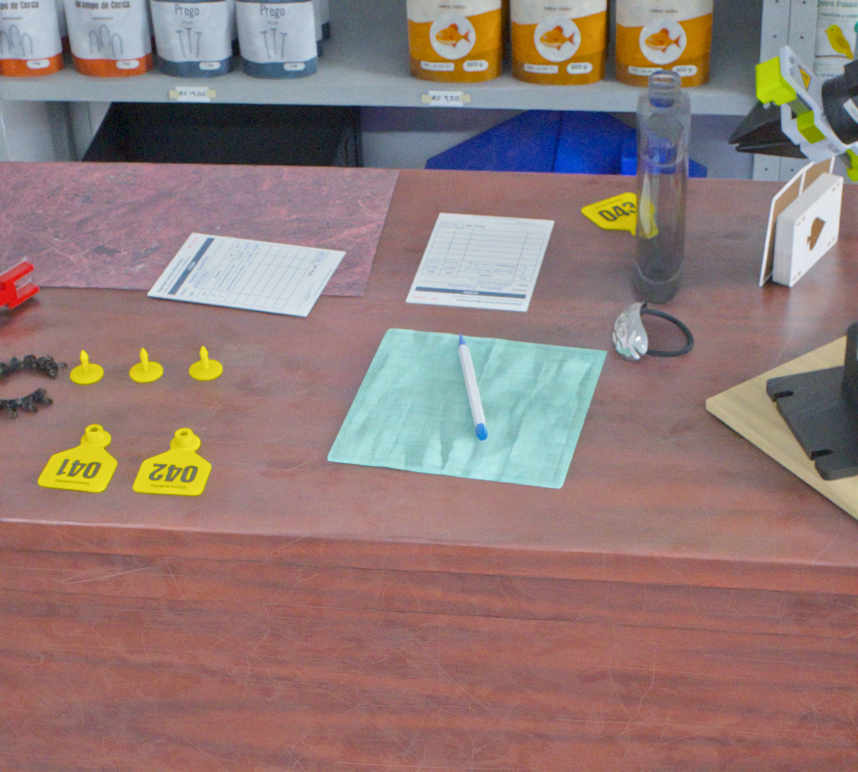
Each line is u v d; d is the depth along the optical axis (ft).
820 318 5.906
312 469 5.541
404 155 11.563
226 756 6.079
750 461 5.457
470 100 9.858
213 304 6.135
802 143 5.586
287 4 9.776
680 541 5.243
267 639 5.749
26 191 6.668
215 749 6.067
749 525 5.272
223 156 11.582
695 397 5.670
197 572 5.590
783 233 5.929
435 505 5.402
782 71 5.329
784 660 5.515
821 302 5.963
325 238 6.351
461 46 9.754
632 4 9.501
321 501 5.442
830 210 6.064
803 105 5.433
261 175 6.645
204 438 5.668
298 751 6.020
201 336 6.020
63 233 6.467
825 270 6.080
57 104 11.650
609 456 5.506
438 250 6.265
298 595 5.590
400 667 5.743
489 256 6.225
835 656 5.479
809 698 5.590
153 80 10.064
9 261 6.370
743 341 5.845
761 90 5.356
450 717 5.839
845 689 5.549
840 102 5.425
